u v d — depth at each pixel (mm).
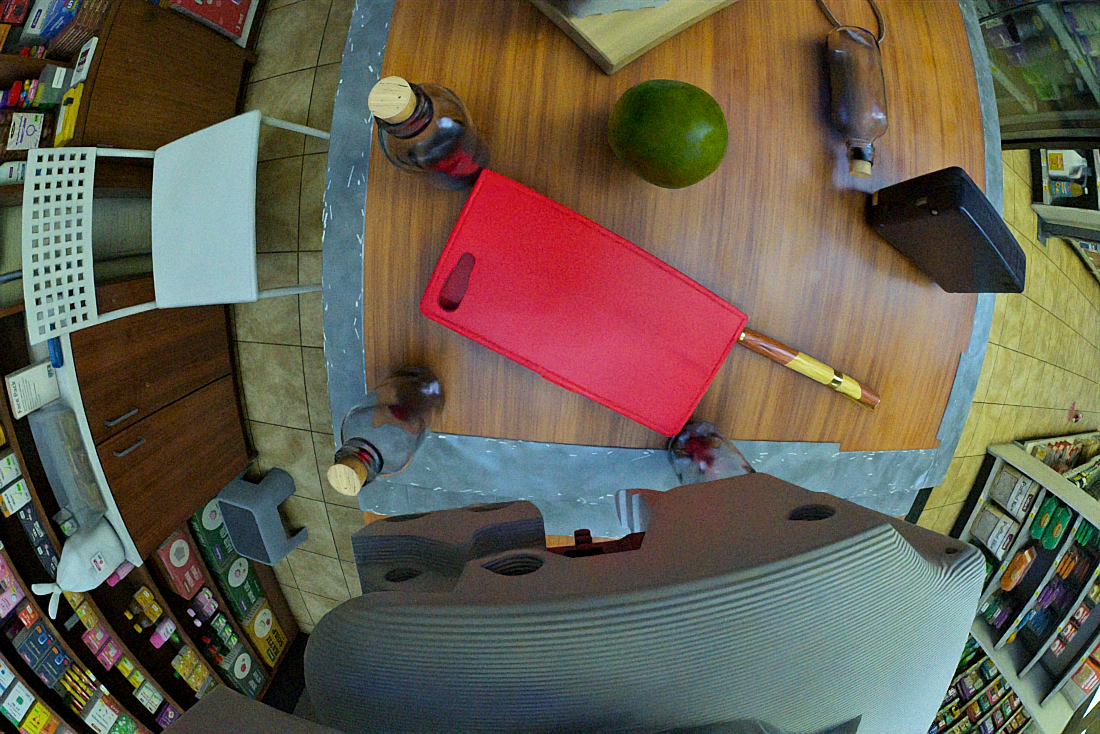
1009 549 1002
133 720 379
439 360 232
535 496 259
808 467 254
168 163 538
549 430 245
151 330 698
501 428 245
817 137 188
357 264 214
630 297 202
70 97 243
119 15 245
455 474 254
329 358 231
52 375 409
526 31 175
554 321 206
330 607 1495
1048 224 834
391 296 221
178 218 579
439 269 198
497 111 191
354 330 226
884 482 262
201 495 898
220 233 596
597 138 195
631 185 203
